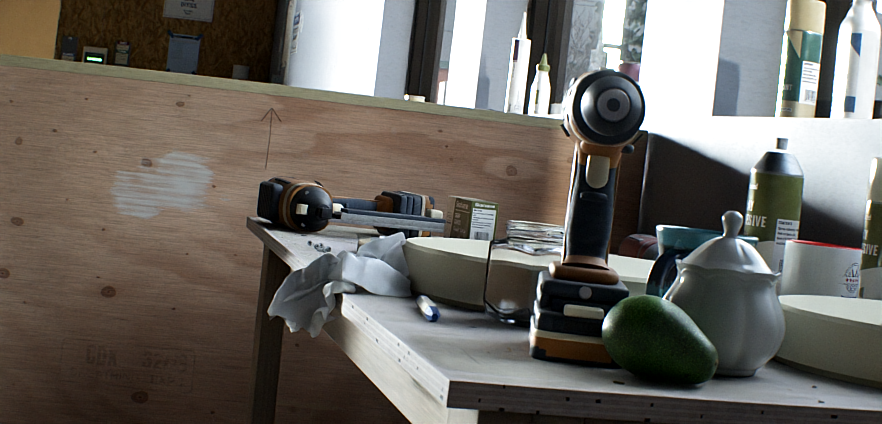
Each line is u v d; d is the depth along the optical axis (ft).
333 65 24.103
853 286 4.916
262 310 7.908
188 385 8.856
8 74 8.508
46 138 8.582
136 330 8.770
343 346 5.966
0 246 8.569
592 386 3.313
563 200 9.248
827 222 6.899
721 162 8.238
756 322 3.671
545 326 3.661
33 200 8.591
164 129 8.721
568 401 3.239
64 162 8.614
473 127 9.099
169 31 34.082
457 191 9.107
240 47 34.452
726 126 8.215
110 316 8.732
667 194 9.014
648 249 6.552
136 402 8.799
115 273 8.721
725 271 3.687
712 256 3.749
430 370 3.367
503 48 14.224
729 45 8.436
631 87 3.464
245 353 8.913
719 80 8.438
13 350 8.627
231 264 8.859
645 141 9.330
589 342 3.648
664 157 9.126
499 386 3.204
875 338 3.812
